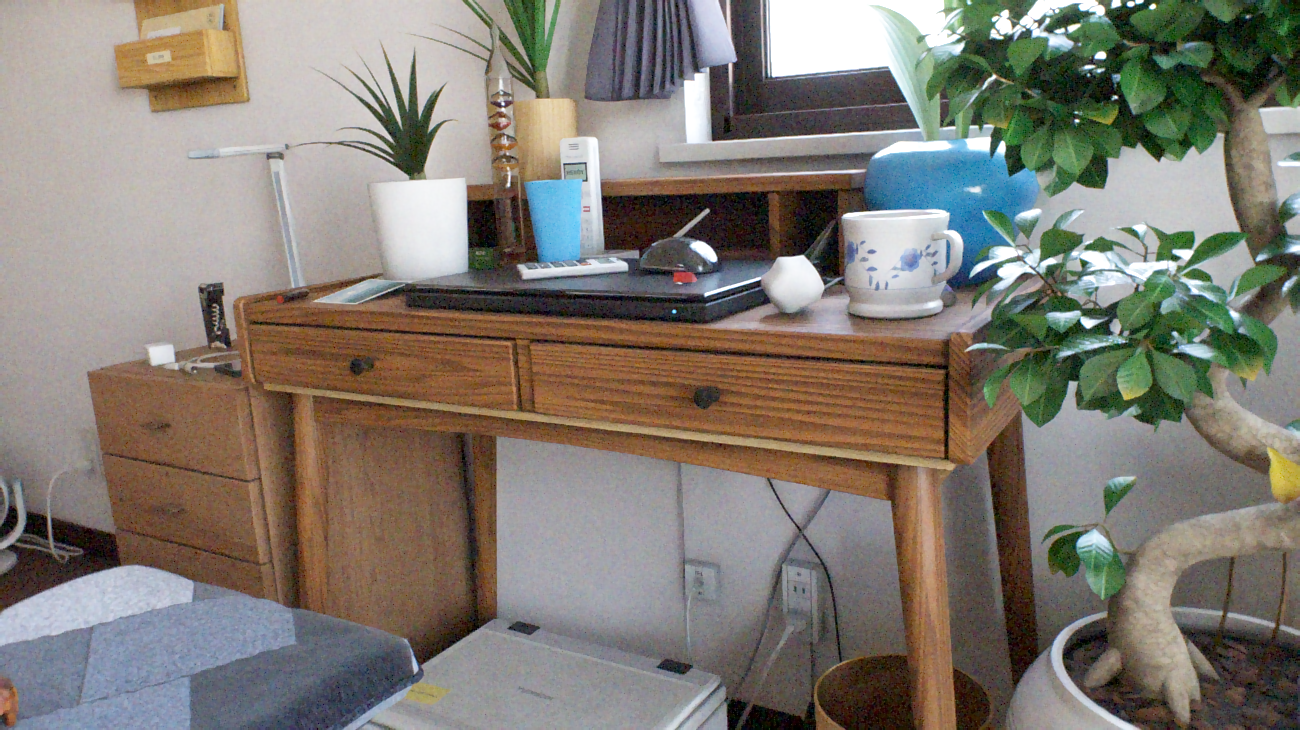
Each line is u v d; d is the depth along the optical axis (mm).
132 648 879
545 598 1648
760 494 1391
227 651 858
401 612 1559
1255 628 894
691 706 1242
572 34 1395
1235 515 791
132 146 1984
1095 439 1142
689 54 1173
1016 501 1123
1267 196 716
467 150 1538
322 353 1145
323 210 1734
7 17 2120
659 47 1172
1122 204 1077
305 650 846
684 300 912
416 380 1074
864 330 821
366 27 1594
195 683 815
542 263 1105
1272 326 1028
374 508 1496
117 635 904
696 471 1439
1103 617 916
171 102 1875
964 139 993
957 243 829
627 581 1549
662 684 1291
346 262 1731
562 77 1419
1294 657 876
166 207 1967
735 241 1304
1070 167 682
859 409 813
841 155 1229
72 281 2201
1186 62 654
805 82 1361
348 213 1703
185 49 1730
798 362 833
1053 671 831
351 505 1457
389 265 1247
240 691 790
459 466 1653
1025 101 677
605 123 1397
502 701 1271
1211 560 1104
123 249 2074
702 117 1369
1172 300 661
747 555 1423
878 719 1180
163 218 1979
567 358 960
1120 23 713
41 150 2157
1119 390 671
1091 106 685
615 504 1530
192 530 1398
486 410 1046
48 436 2399
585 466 1545
